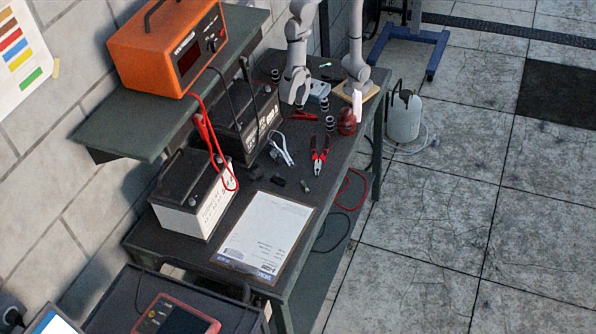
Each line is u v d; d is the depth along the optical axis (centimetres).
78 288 155.0
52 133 131.7
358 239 261.4
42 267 139.1
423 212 269.4
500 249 250.7
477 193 274.8
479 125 309.1
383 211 272.0
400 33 360.7
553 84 329.0
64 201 141.3
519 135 300.8
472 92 329.7
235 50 156.3
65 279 148.8
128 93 146.3
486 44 362.6
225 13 171.2
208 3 144.1
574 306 227.3
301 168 182.3
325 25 301.1
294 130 195.9
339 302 238.9
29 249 133.2
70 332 125.9
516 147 294.6
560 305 228.4
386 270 248.1
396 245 257.1
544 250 248.1
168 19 139.9
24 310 130.0
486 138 301.4
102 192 155.2
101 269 163.3
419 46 367.7
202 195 156.1
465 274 243.2
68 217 144.2
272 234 163.5
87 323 140.4
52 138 132.1
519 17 382.0
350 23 184.0
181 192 156.1
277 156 182.9
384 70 215.9
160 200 156.2
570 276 237.4
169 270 203.0
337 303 238.6
